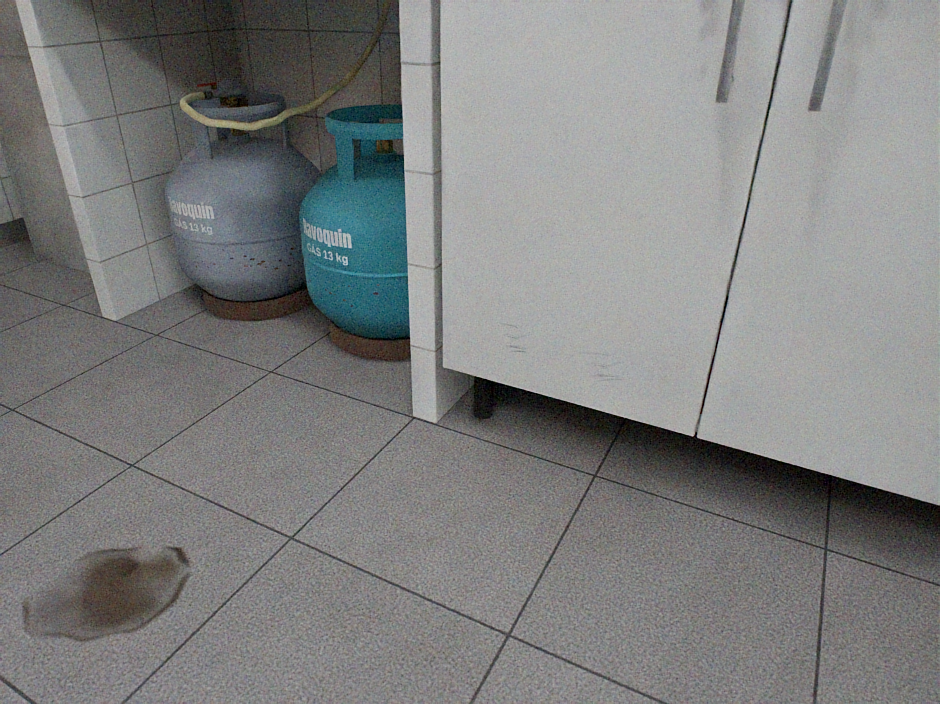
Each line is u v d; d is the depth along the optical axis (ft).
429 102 2.994
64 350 4.680
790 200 2.469
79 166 4.505
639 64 2.509
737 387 2.907
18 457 3.625
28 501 3.316
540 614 2.733
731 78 2.331
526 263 3.138
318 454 3.653
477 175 3.053
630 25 2.462
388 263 4.033
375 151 4.285
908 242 2.341
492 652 2.578
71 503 3.306
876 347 2.553
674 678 2.476
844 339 2.598
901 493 2.760
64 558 2.988
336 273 4.140
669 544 3.069
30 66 5.024
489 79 2.819
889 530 3.136
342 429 3.855
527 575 2.913
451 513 3.252
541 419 3.941
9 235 6.551
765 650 2.576
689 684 2.454
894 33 2.093
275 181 4.585
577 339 3.191
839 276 2.505
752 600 2.787
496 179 3.016
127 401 4.110
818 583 2.862
